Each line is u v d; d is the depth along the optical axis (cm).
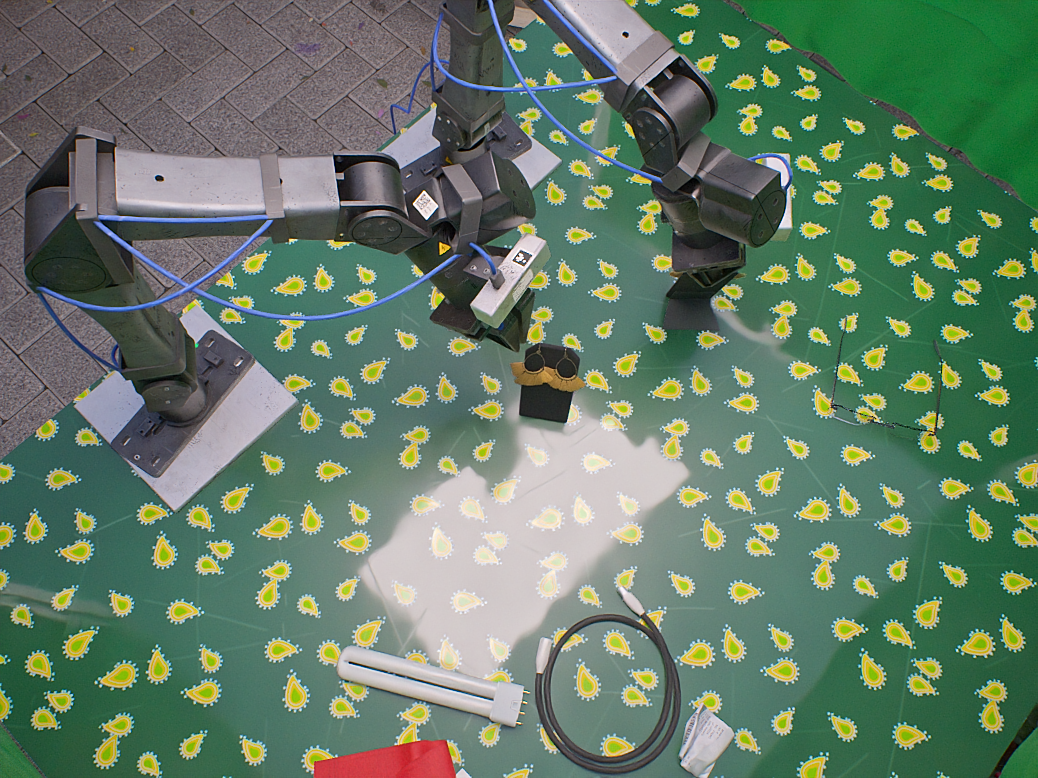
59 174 68.5
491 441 105.9
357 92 215.4
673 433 106.7
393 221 72.1
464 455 105.1
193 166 68.1
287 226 70.5
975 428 107.7
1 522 101.1
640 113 77.5
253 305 112.1
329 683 95.2
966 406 108.7
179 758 92.2
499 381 108.8
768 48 129.4
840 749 93.7
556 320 112.1
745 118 124.6
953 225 118.6
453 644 97.0
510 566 100.3
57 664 95.4
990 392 109.5
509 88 77.5
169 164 67.4
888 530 102.7
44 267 68.1
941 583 100.5
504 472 104.5
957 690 96.2
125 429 103.5
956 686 96.3
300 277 113.7
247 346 109.9
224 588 98.8
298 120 211.8
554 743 92.8
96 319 77.9
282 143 209.3
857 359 110.8
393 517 102.2
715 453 105.8
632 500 103.5
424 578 99.6
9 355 187.7
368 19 224.1
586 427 106.8
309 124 211.5
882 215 118.9
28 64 216.7
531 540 101.5
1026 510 103.9
